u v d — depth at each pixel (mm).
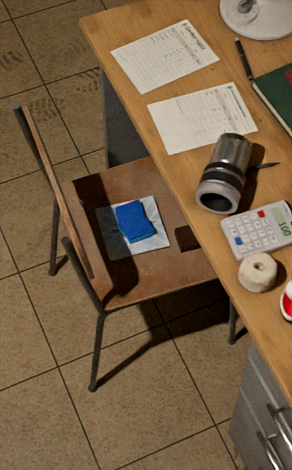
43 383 2333
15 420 2278
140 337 2407
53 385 2330
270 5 1999
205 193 1736
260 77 1903
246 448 2080
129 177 2148
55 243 2349
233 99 1899
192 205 1751
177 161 1810
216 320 2438
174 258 2026
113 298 1968
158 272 2005
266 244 1683
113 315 2442
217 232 1718
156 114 1875
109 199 2112
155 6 2046
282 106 1860
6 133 2781
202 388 2330
